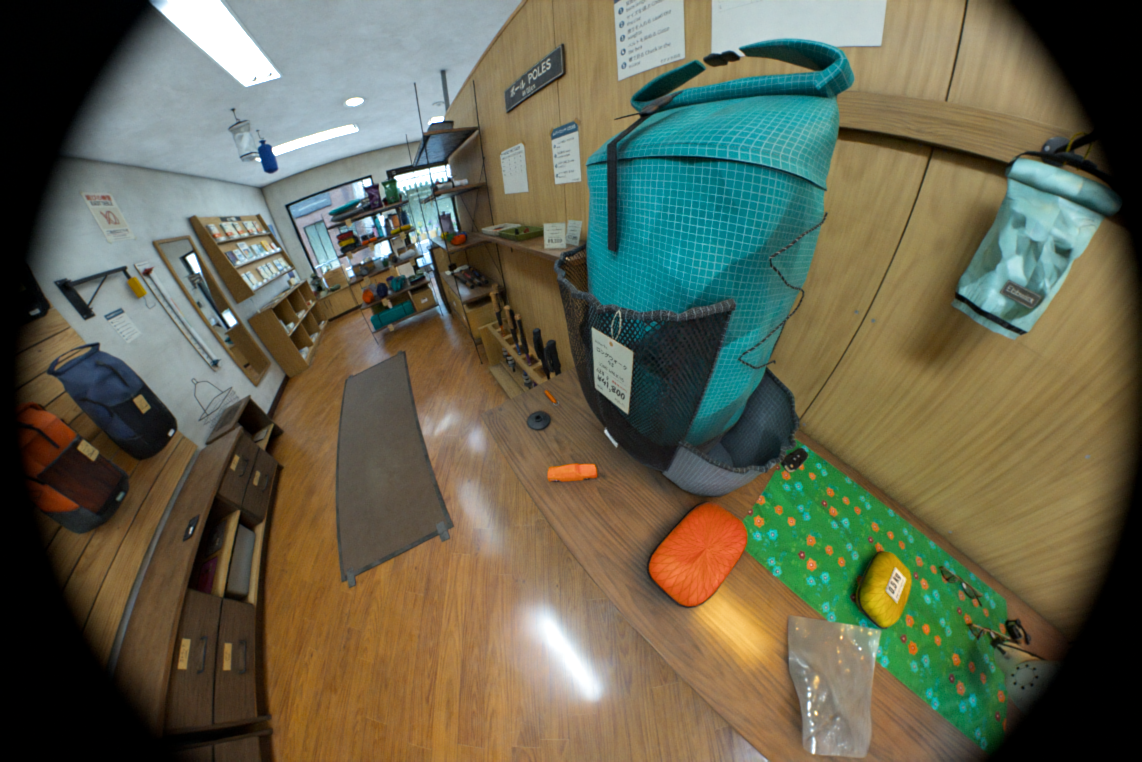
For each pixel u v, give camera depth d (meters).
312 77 0.640
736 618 0.244
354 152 2.300
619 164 0.213
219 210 1.018
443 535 0.960
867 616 0.166
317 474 1.129
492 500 1.121
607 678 0.529
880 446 0.327
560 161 0.763
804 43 0.083
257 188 1.634
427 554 0.883
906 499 0.280
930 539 0.211
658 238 0.215
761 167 0.132
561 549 0.941
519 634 0.659
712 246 0.186
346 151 2.134
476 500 1.118
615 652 0.604
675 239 0.201
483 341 1.705
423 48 0.844
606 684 0.512
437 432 1.447
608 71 0.431
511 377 1.750
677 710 0.412
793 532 0.325
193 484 0.488
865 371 0.329
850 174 0.224
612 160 0.200
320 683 0.339
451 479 1.202
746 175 0.140
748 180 0.142
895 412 0.290
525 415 0.596
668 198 0.187
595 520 0.401
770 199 0.145
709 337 0.224
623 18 0.303
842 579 0.235
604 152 0.224
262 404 1.413
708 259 0.192
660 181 0.182
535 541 0.969
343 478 1.133
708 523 0.324
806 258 0.198
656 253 0.226
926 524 0.235
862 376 0.337
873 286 0.272
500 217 1.383
